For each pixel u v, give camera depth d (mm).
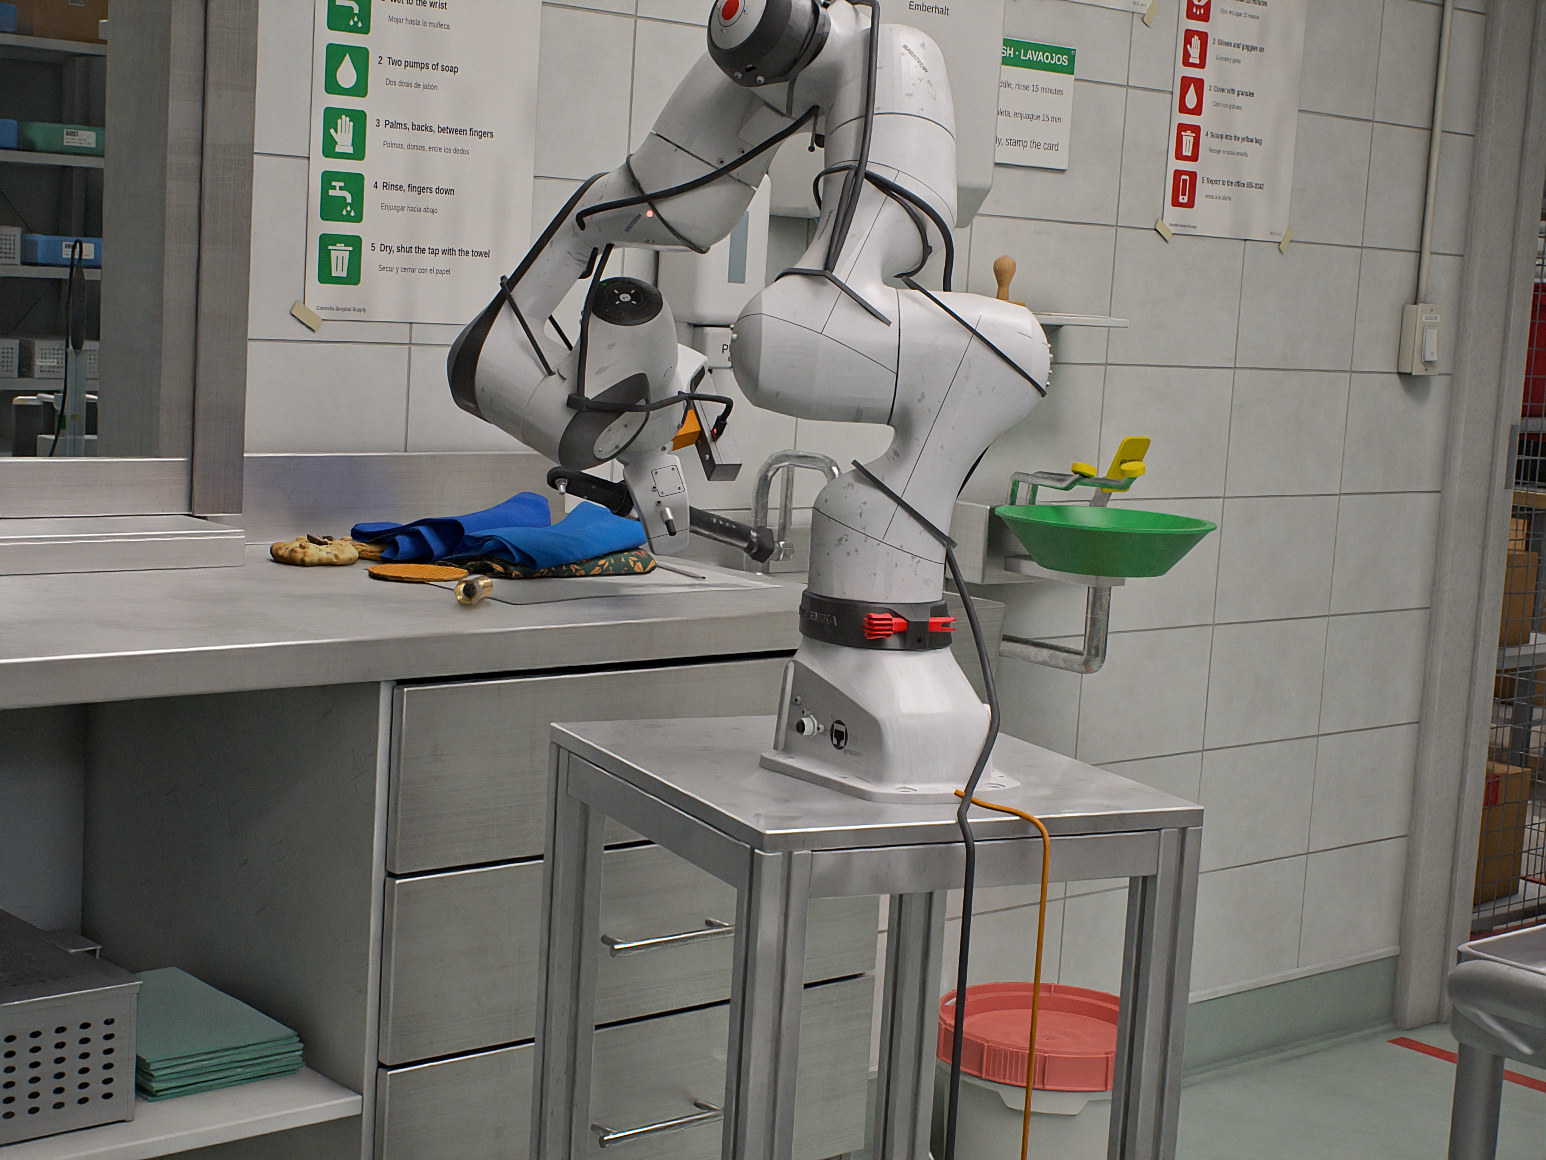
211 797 2410
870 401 1964
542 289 2286
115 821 2564
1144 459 3714
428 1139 2251
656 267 3054
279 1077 2255
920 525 1973
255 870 2352
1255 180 3794
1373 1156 3689
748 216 3013
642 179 2219
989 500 3466
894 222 1992
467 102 2839
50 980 2096
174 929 2477
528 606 2375
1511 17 4134
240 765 2365
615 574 2646
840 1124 2604
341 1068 2249
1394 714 4238
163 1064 2173
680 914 2416
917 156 2012
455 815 2222
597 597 2463
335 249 2751
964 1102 3312
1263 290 3847
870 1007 2610
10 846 2568
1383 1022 4337
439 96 2813
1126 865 1928
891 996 2317
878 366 1949
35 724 2568
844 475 2006
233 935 2388
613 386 2254
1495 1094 1316
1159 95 3626
